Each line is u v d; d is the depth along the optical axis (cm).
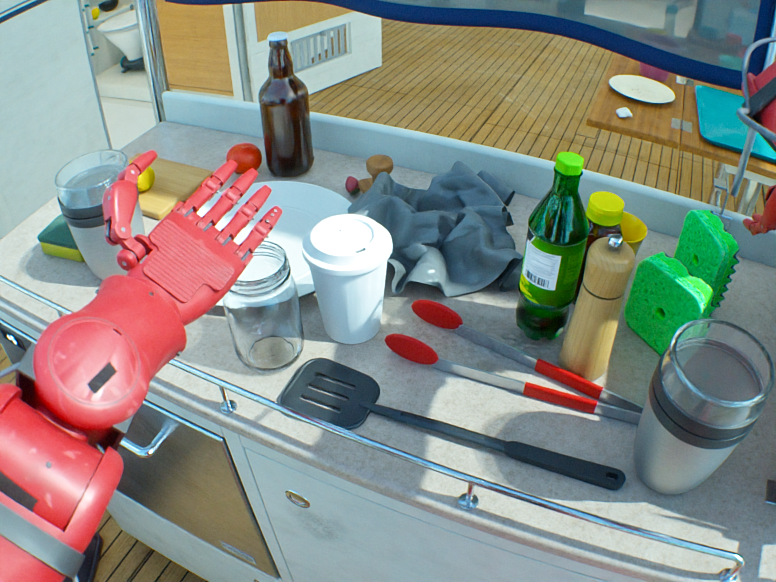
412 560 68.8
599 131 305.5
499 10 81.9
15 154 192.8
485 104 327.2
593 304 59.5
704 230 70.9
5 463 29.7
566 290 64.7
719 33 66.2
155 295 40.7
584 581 56.3
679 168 279.0
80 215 69.6
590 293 59.4
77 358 34.3
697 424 45.0
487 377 65.9
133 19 332.7
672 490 52.5
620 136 302.0
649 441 51.2
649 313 68.3
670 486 52.0
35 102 193.6
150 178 93.8
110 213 43.8
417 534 63.7
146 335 38.3
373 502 63.2
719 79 70.3
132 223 74.9
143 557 138.7
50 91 198.4
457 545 61.6
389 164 86.8
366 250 62.9
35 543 28.1
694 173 275.9
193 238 48.0
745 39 65.6
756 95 38.7
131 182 45.7
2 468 29.5
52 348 33.6
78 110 214.7
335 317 68.3
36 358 33.2
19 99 186.2
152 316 39.5
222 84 325.9
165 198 93.0
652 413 50.2
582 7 77.3
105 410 33.8
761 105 37.7
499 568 61.4
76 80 208.3
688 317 62.7
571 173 57.0
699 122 149.1
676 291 63.2
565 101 333.0
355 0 89.0
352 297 65.6
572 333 63.6
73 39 199.3
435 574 68.9
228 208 53.3
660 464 50.8
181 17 307.4
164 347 40.2
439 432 60.9
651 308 67.8
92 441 36.8
